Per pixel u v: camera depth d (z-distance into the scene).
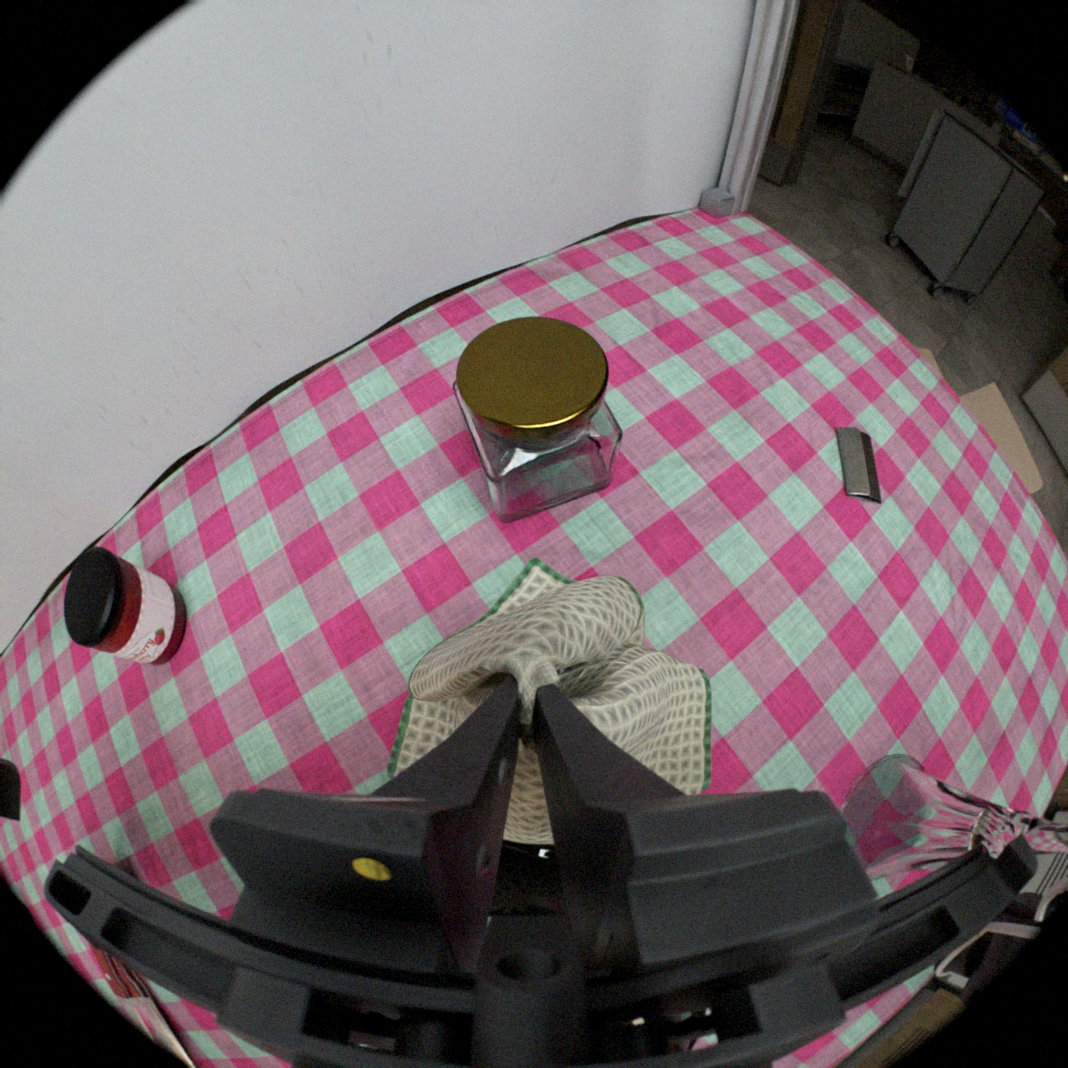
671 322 0.356
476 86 0.216
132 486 0.295
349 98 0.183
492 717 0.093
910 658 0.249
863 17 1.111
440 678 0.175
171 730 0.238
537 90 0.235
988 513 0.288
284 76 0.143
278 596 0.275
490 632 0.158
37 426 0.186
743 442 0.311
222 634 0.265
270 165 0.189
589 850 0.060
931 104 1.411
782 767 0.230
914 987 0.142
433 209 0.297
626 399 0.325
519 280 0.378
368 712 0.249
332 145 0.206
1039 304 1.647
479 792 0.068
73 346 0.180
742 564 0.278
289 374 0.342
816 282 0.388
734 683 0.251
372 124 0.210
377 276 0.320
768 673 0.252
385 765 0.237
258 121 0.158
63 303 0.152
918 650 0.250
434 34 0.166
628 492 0.298
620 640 0.201
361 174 0.238
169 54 0.083
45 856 0.173
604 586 0.210
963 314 1.439
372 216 0.273
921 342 1.326
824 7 0.717
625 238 0.404
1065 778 0.587
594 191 0.358
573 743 0.083
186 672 0.255
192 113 0.127
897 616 0.260
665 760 0.226
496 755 0.082
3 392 0.146
